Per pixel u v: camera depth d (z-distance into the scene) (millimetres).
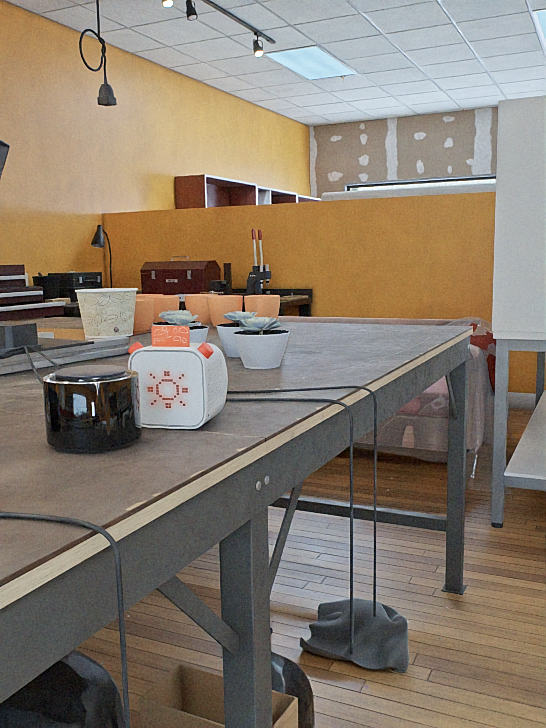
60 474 764
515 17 5848
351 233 5412
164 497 702
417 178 9995
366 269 5403
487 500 3197
